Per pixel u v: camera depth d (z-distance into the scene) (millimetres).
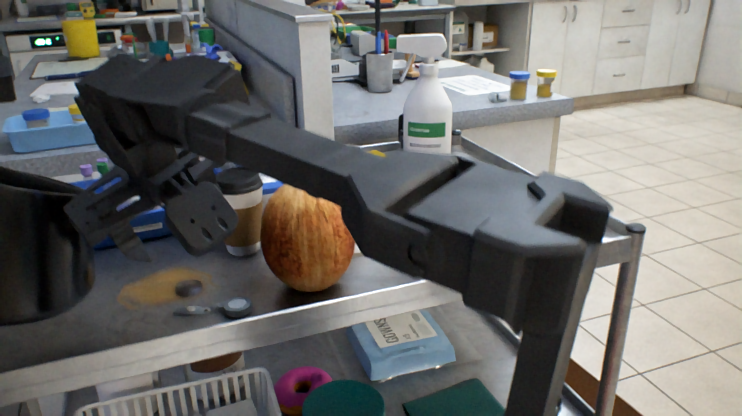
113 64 455
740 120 4456
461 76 1655
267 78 1320
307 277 665
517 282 270
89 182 939
